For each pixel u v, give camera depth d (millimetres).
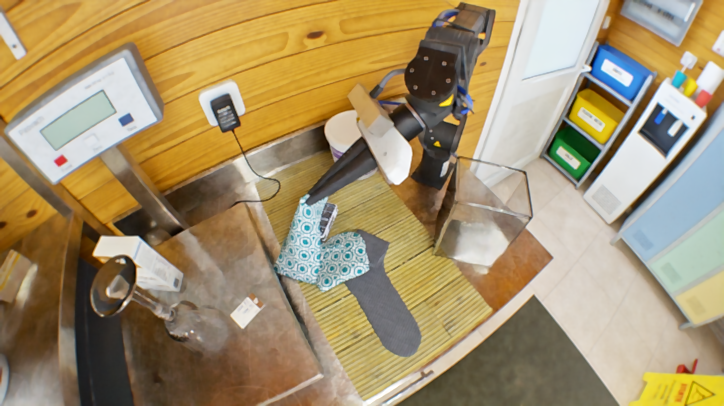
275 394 299
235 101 485
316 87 584
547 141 1823
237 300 380
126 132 278
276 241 540
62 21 204
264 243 537
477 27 371
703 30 616
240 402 288
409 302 459
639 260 1317
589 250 1404
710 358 785
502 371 1044
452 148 522
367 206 588
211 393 291
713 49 612
